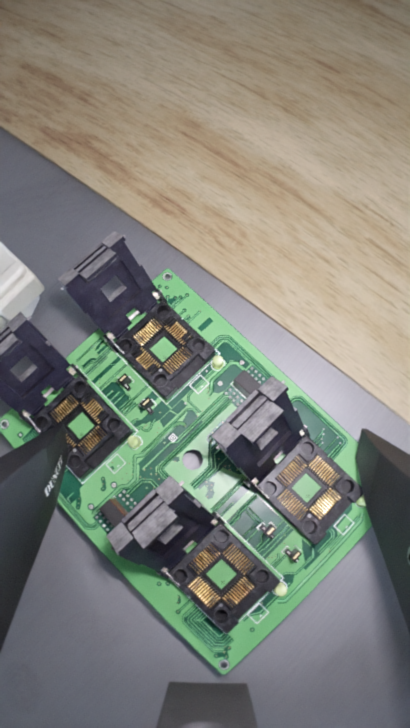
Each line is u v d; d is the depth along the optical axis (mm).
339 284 156
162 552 112
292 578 121
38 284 133
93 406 135
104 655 124
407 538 94
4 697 119
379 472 107
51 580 131
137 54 197
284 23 202
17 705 119
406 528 94
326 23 202
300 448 128
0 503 89
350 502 126
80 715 118
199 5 209
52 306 160
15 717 117
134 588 130
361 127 178
